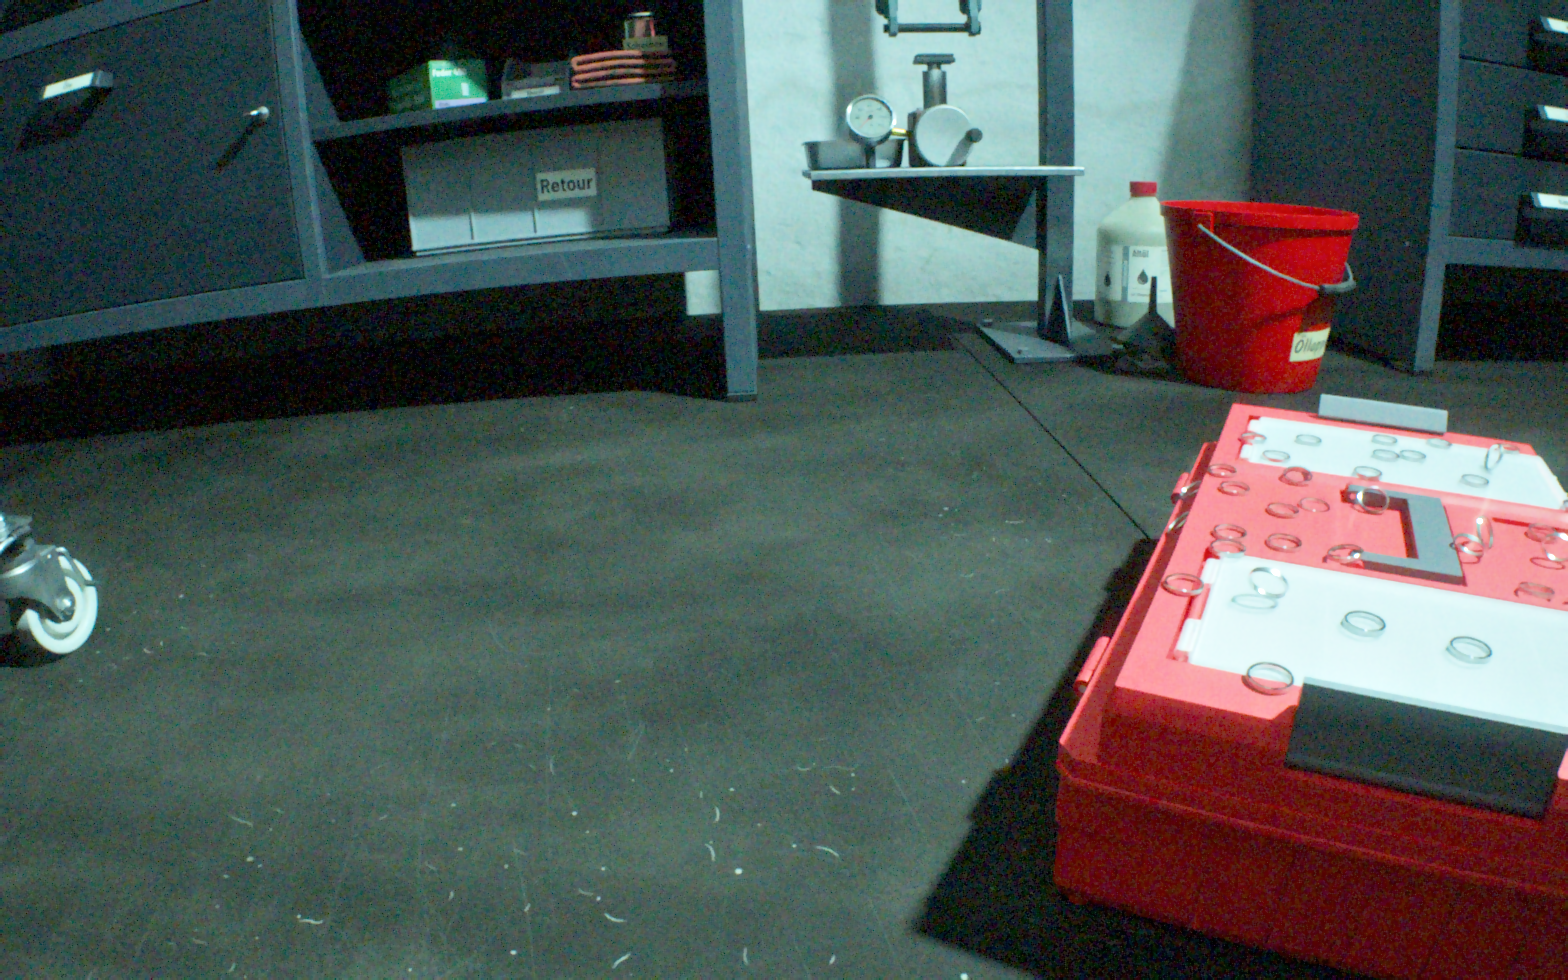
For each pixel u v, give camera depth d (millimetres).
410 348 1831
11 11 998
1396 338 1284
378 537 845
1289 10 1455
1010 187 1415
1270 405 1118
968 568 720
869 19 1742
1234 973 332
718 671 596
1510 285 1931
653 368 1470
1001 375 1314
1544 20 1017
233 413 1403
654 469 990
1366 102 1276
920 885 404
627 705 562
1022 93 1789
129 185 1105
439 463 1057
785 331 1711
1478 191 1144
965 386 1261
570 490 942
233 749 516
